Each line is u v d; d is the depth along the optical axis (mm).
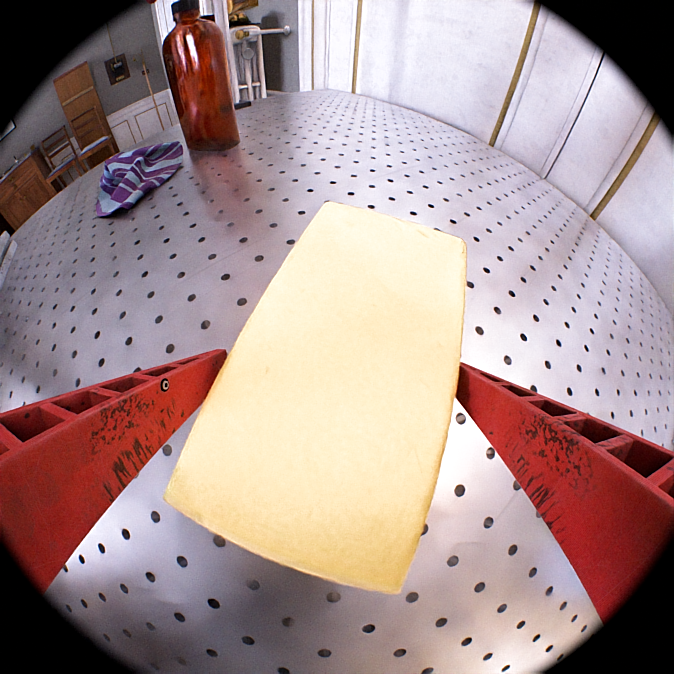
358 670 52
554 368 128
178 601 64
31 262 168
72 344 123
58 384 108
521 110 286
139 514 83
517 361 130
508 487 97
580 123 210
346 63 474
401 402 76
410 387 78
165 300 141
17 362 110
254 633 62
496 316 144
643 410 111
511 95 276
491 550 82
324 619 68
